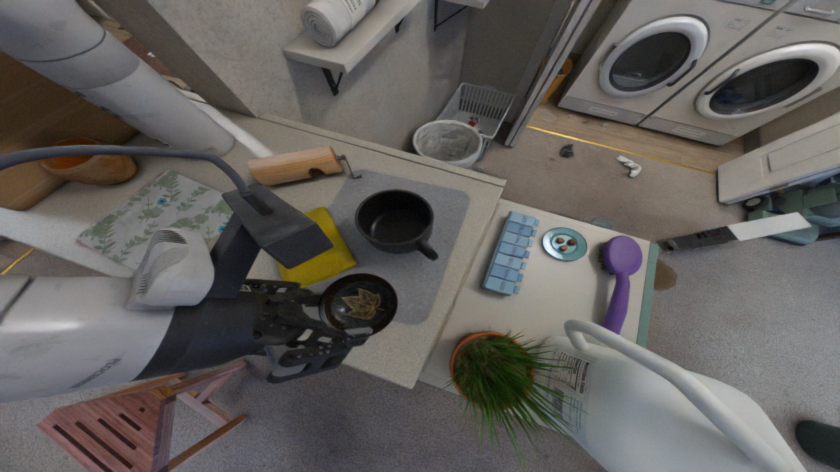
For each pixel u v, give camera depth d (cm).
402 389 103.5
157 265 11.6
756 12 102.5
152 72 28.6
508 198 143.3
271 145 40.5
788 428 102.4
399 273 32.4
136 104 28.3
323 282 31.6
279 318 18.9
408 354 28.8
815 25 100.8
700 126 154.5
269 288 24.6
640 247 45.9
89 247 32.3
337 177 38.4
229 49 34.7
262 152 39.9
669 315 119.4
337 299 28.9
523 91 142.4
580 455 96.6
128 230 33.3
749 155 140.0
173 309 13.2
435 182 38.6
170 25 28.4
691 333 116.3
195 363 14.2
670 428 19.0
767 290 126.0
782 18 101.8
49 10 20.6
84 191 36.0
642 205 144.3
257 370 104.6
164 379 94.2
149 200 35.3
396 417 99.6
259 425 97.1
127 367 11.8
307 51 41.4
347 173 38.8
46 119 32.1
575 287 42.5
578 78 150.4
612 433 21.3
